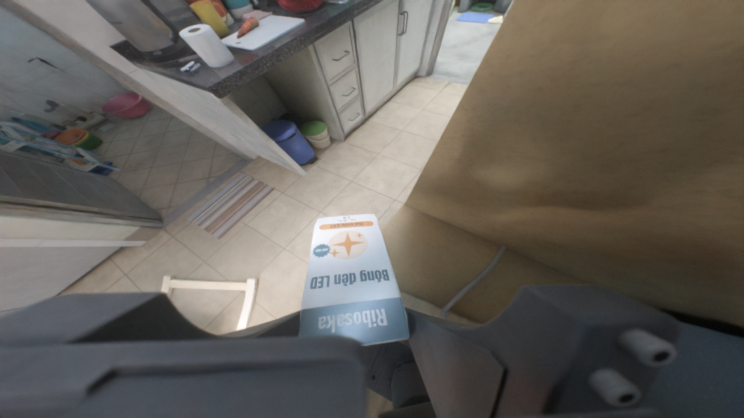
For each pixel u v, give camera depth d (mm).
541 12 57
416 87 1757
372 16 935
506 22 63
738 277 119
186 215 1313
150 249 1214
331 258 130
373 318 95
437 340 70
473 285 267
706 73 53
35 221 814
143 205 1338
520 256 285
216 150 1598
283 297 1009
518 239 236
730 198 79
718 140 65
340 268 122
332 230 156
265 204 1297
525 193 143
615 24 53
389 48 1201
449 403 62
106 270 1173
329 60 898
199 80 604
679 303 189
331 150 1479
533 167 115
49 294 1064
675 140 70
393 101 1692
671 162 77
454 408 59
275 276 1064
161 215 1332
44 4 559
